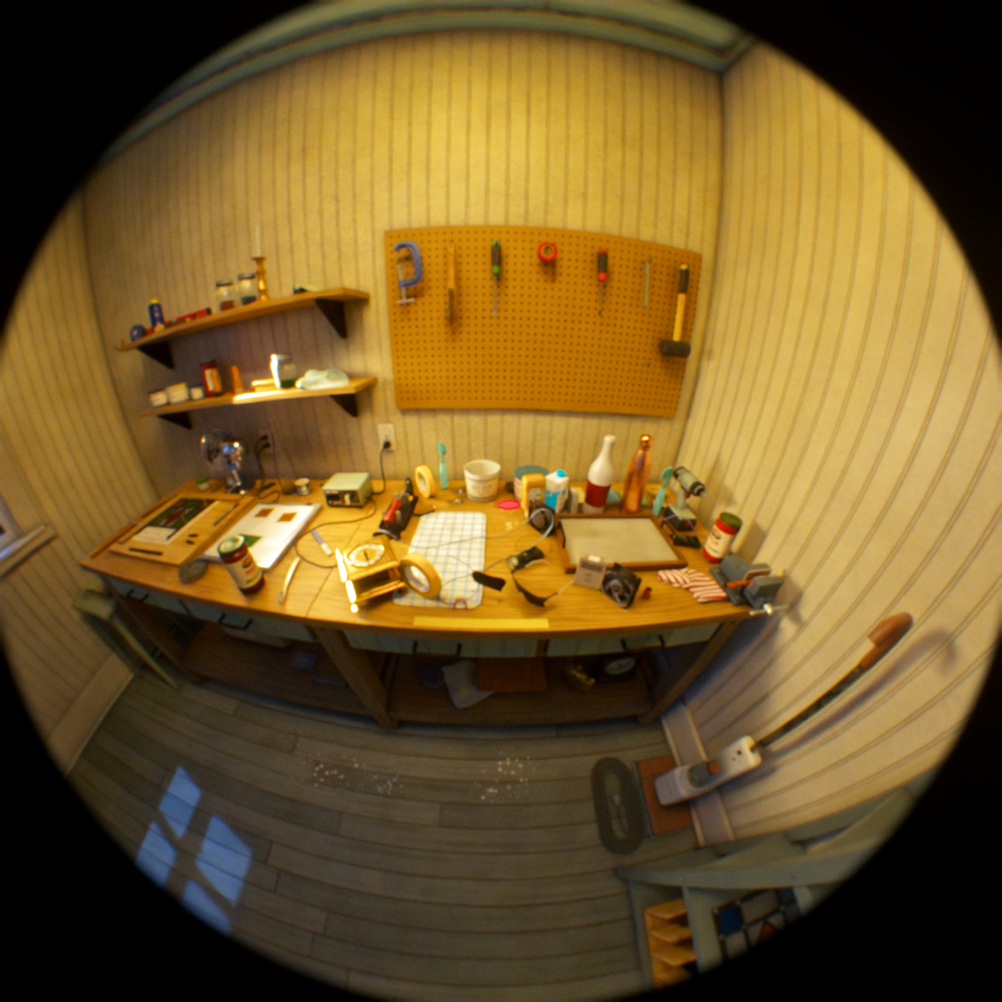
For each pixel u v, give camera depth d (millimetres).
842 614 440
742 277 704
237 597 621
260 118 502
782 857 297
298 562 758
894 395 331
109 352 840
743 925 200
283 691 964
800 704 492
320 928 373
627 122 583
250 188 637
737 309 758
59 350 589
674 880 351
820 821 281
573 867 620
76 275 560
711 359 929
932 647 227
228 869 438
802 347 547
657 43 382
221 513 915
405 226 776
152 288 747
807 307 505
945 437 237
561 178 702
